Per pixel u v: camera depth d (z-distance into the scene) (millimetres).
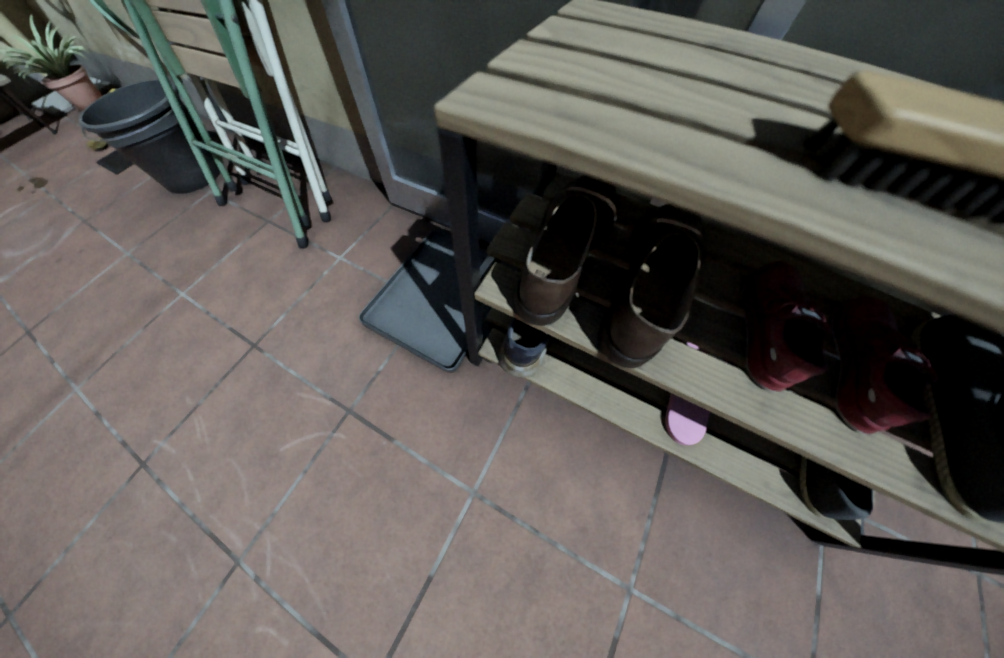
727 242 426
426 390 623
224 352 665
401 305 719
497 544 493
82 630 421
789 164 166
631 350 298
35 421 582
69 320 706
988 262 131
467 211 267
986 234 141
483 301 388
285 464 552
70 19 1087
